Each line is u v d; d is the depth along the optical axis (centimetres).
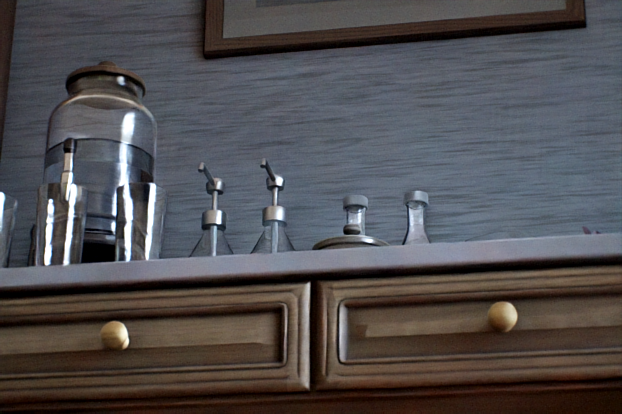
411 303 168.4
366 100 238.4
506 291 166.3
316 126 238.3
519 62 235.9
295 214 233.0
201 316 172.8
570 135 229.4
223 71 245.5
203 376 169.2
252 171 237.4
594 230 222.7
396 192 231.2
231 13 248.8
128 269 175.2
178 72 247.1
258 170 237.2
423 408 171.7
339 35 242.1
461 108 234.7
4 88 248.7
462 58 238.1
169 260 174.7
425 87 237.3
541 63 235.1
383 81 239.2
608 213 223.4
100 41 252.3
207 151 240.3
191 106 244.1
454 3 241.5
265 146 238.7
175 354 171.4
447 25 239.1
